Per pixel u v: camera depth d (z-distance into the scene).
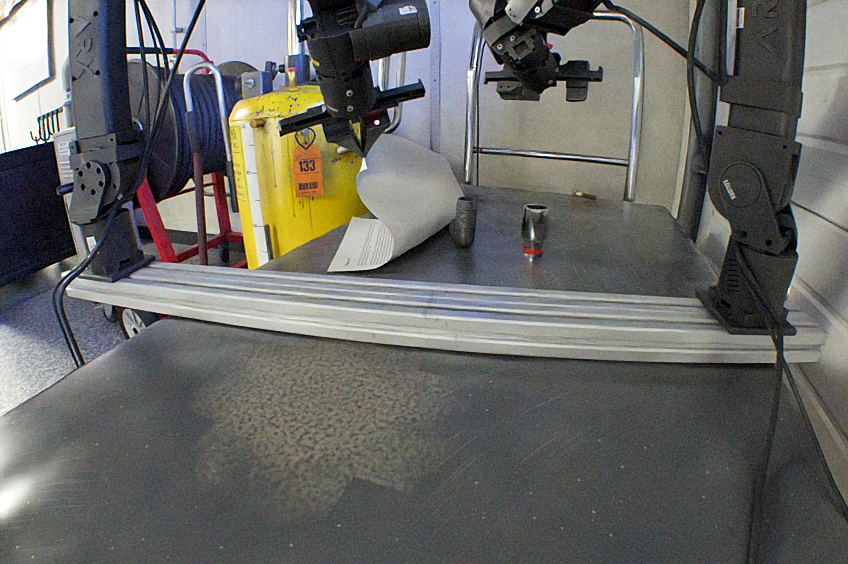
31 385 0.905
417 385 0.265
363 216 0.678
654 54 1.123
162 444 0.200
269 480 0.187
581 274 0.441
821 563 0.106
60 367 1.014
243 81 0.741
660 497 0.169
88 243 0.334
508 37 0.414
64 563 0.115
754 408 0.217
